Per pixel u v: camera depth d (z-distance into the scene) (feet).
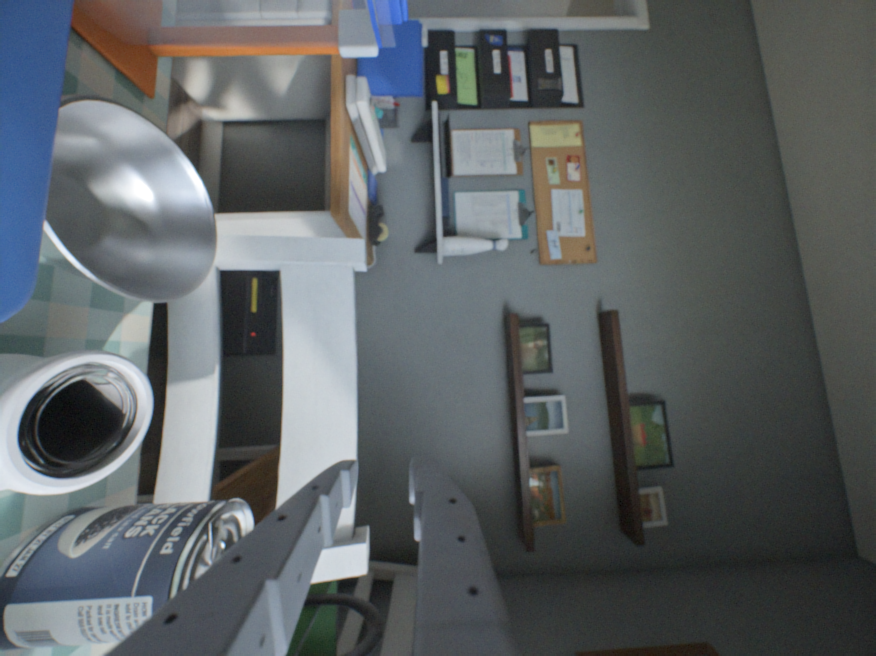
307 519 0.210
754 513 3.973
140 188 0.834
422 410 4.048
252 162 4.445
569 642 2.914
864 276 3.786
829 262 4.118
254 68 3.693
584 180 4.474
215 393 1.152
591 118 4.656
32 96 0.399
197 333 1.143
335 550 1.062
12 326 0.633
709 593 3.429
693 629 2.997
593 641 2.915
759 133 4.686
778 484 4.026
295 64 3.664
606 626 3.068
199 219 0.913
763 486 4.019
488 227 4.353
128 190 0.821
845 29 3.875
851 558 3.893
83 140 0.700
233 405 4.004
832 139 4.040
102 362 0.603
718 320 4.293
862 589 3.399
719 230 4.467
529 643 2.921
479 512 3.902
